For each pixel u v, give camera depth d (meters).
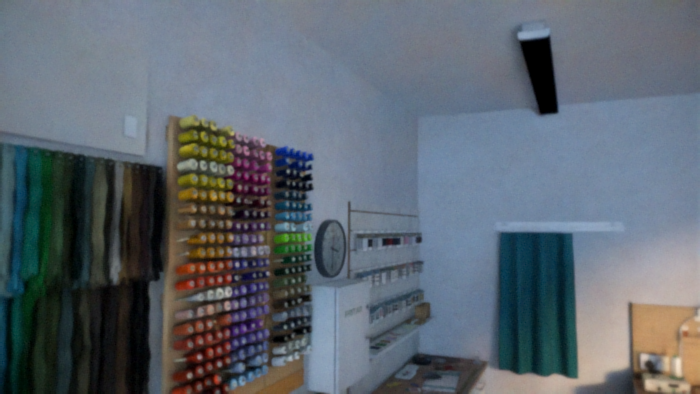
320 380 2.170
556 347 3.320
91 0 1.234
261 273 1.750
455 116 3.735
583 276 3.315
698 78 2.809
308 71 2.254
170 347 1.403
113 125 1.266
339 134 2.544
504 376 3.487
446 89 3.065
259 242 1.747
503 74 2.761
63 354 1.096
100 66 1.234
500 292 3.435
